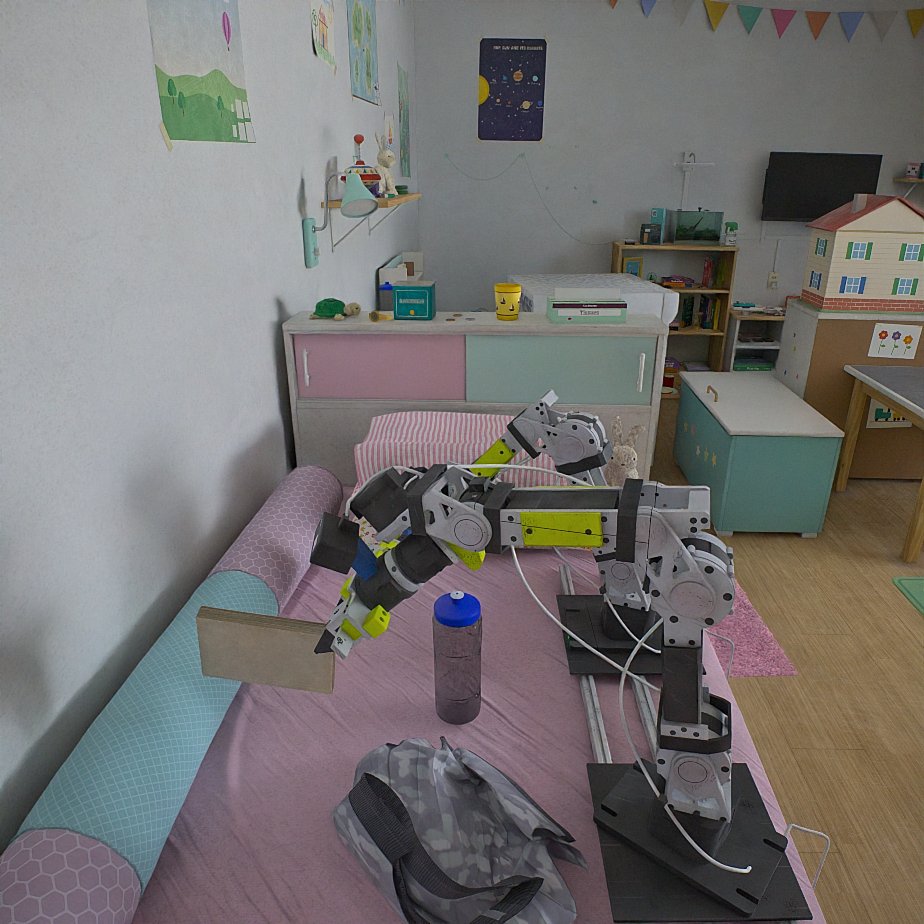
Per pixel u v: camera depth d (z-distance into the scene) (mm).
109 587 1021
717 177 4414
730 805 781
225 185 1417
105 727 862
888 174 4330
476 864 810
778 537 2715
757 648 2074
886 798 1557
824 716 1809
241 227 1514
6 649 797
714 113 4265
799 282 4639
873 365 2956
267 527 1365
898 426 3056
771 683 1935
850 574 2457
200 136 1287
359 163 2213
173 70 1166
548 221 4592
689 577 671
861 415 2947
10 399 799
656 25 4093
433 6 4129
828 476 2586
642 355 1681
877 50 4055
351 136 2569
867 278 2838
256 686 1137
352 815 839
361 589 810
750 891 758
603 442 1130
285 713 1082
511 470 1404
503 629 1284
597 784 917
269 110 1665
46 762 870
